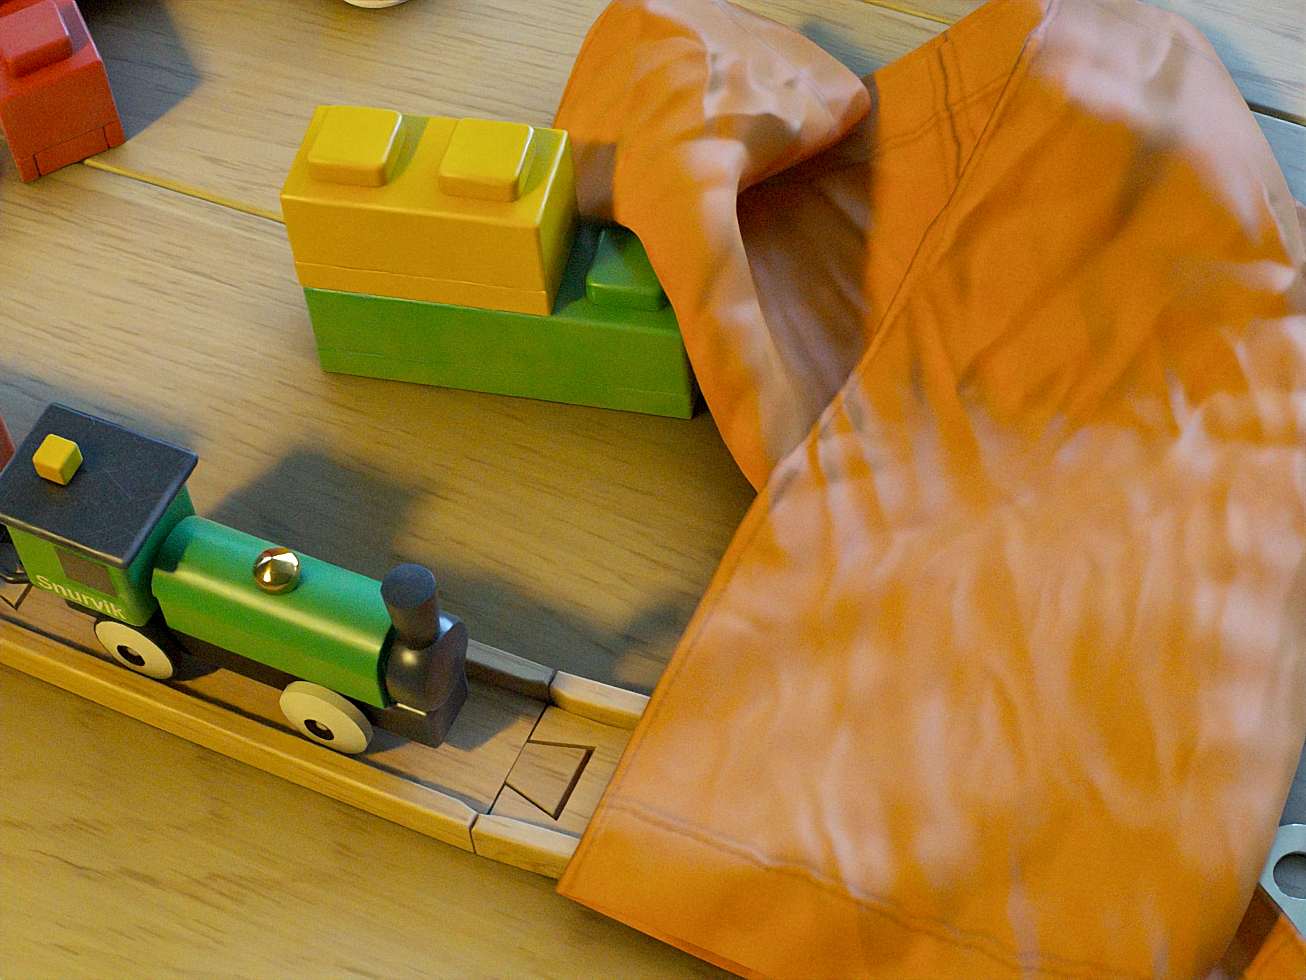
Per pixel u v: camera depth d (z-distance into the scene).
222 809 0.564
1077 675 0.551
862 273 0.637
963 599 0.570
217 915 0.548
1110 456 0.597
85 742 0.576
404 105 0.694
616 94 0.619
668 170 0.594
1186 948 0.505
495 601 0.594
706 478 0.612
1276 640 0.547
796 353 0.625
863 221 0.644
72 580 0.553
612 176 0.606
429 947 0.541
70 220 0.676
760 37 0.648
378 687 0.538
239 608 0.541
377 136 0.587
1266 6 0.700
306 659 0.542
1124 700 0.543
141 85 0.706
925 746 0.548
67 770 0.572
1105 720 0.542
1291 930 0.520
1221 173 0.622
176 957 0.542
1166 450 0.594
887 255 0.636
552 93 0.693
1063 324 0.616
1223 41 0.692
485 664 0.569
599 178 0.610
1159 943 0.504
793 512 0.582
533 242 0.581
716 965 0.525
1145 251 0.616
